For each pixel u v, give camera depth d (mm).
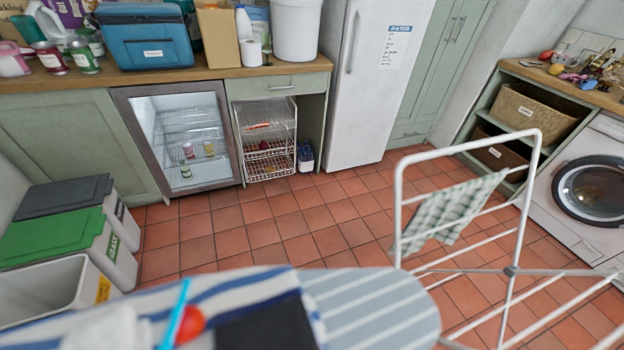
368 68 1493
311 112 1866
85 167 1305
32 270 902
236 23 1231
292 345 379
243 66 1278
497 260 1587
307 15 1232
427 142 2549
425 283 1435
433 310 481
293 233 1612
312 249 1538
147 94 1184
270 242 1550
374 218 1759
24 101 1024
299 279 505
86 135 1205
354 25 1285
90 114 1152
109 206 1188
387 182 2051
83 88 1070
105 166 1342
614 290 1500
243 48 1224
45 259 920
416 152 2401
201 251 1469
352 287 502
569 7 1724
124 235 1312
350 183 2004
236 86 1313
